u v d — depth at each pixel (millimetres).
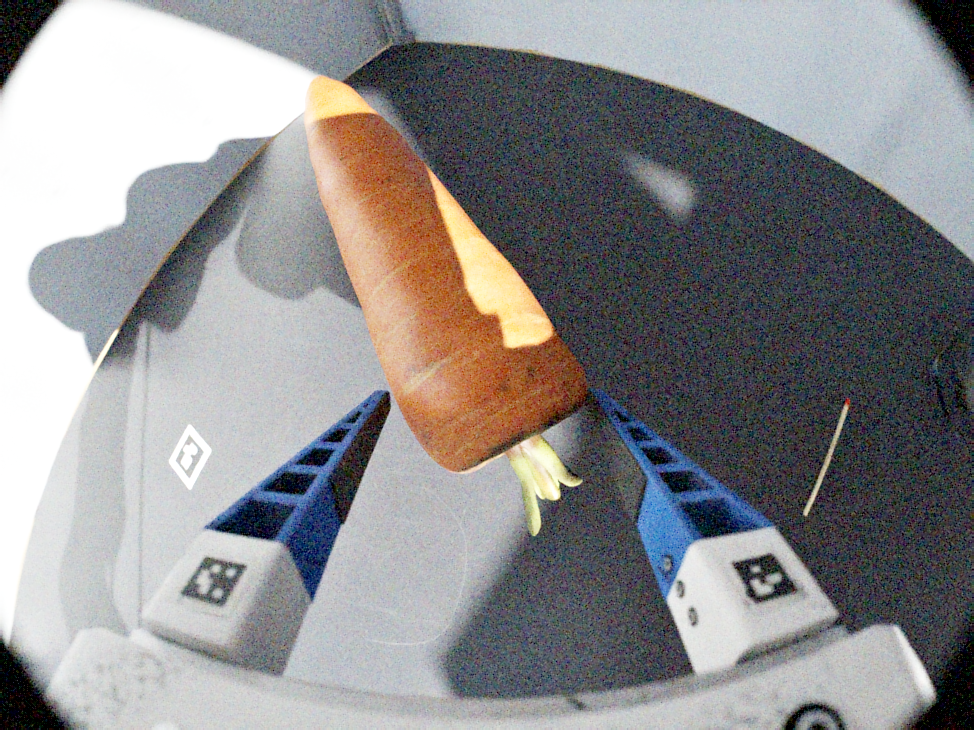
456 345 108
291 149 410
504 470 241
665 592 65
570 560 215
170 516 256
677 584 60
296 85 413
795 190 293
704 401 238
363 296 127
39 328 254
